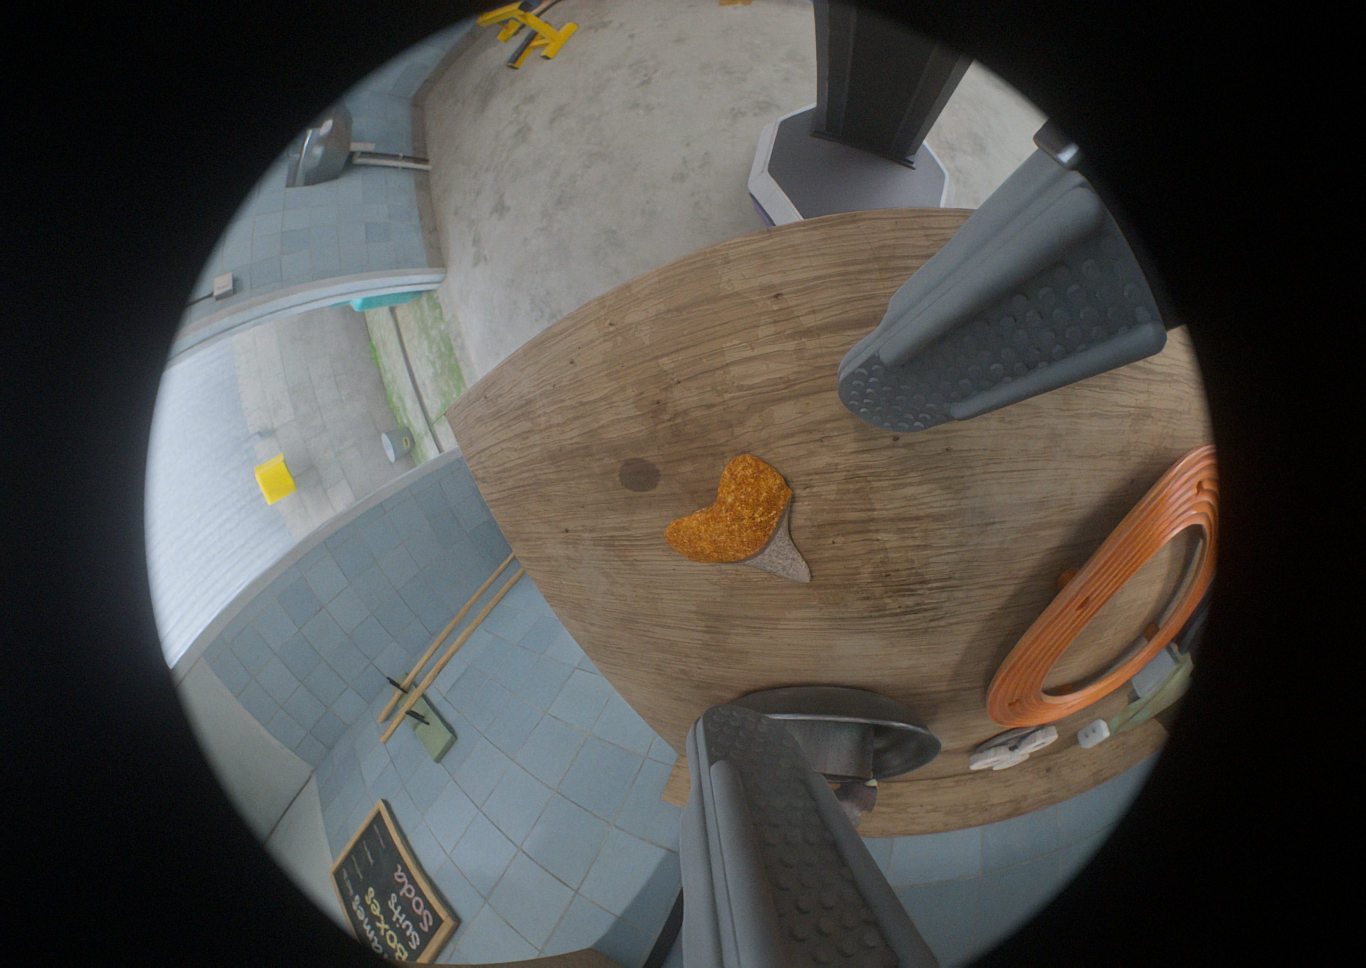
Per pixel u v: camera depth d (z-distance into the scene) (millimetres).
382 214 510
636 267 783
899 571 109
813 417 93
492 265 898
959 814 156
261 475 694
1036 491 65
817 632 145
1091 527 53
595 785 399
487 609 823
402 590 881
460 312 1082
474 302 1029
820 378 86
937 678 131
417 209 668
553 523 175
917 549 101
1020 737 115
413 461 2043
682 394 106
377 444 1707
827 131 244
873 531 105
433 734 498
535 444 146
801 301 75
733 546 118
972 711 135
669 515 138
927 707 149
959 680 125
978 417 68
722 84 299
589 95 368
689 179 563
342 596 634
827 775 117
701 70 265
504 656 785
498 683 683
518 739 509
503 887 189
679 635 189
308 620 482
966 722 144
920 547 100
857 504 103
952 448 77
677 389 106
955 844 127
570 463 144
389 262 666
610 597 194
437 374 1372
